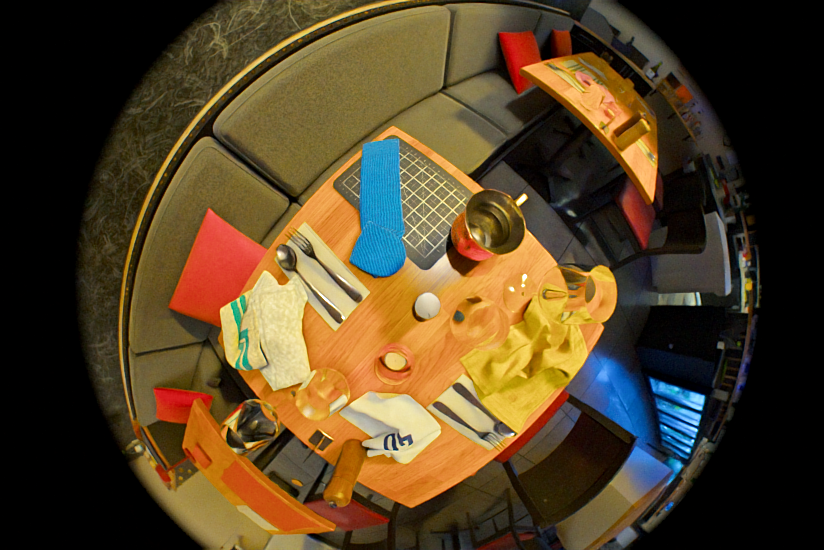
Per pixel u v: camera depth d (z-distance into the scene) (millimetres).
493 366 341
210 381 603
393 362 341
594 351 1088
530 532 598
